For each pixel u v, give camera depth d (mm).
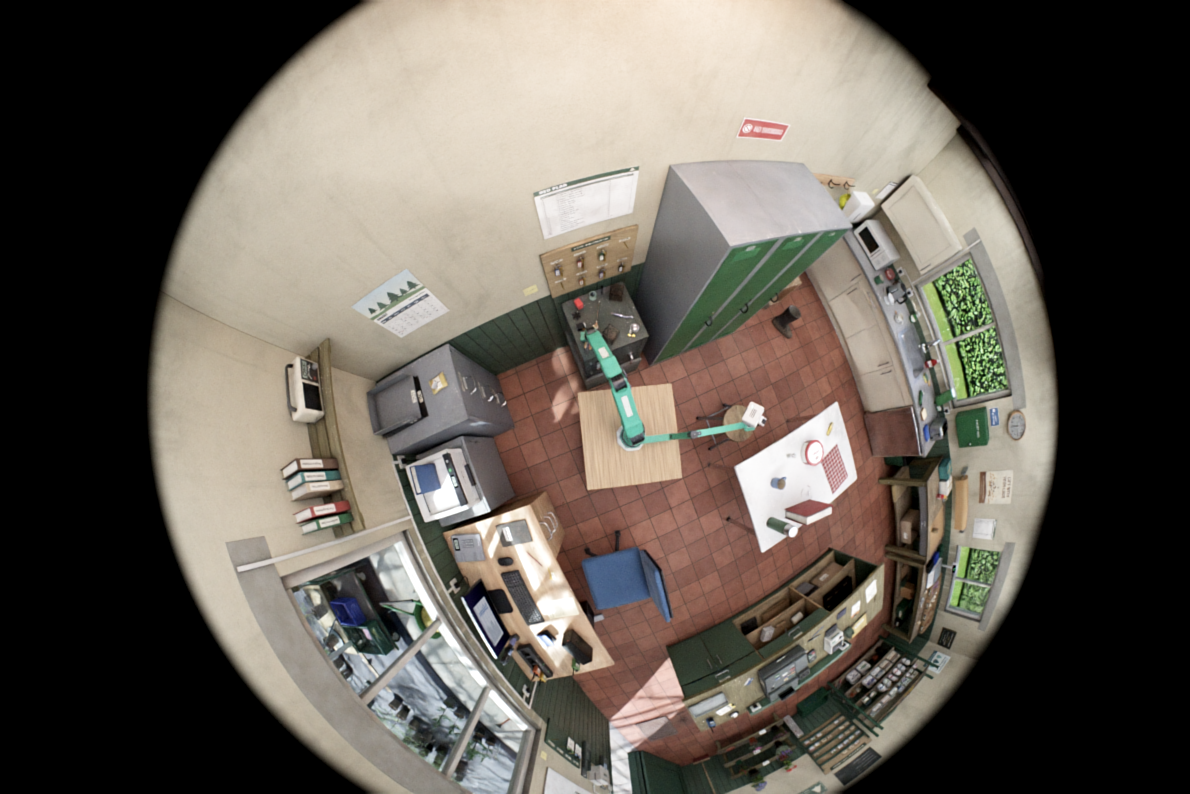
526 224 1062
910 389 1818
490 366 2374
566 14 253
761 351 2740
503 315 1702
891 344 1971
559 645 1626
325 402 892
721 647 1897
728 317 1989
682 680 1662
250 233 275
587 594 2373
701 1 203
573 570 2408
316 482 692
